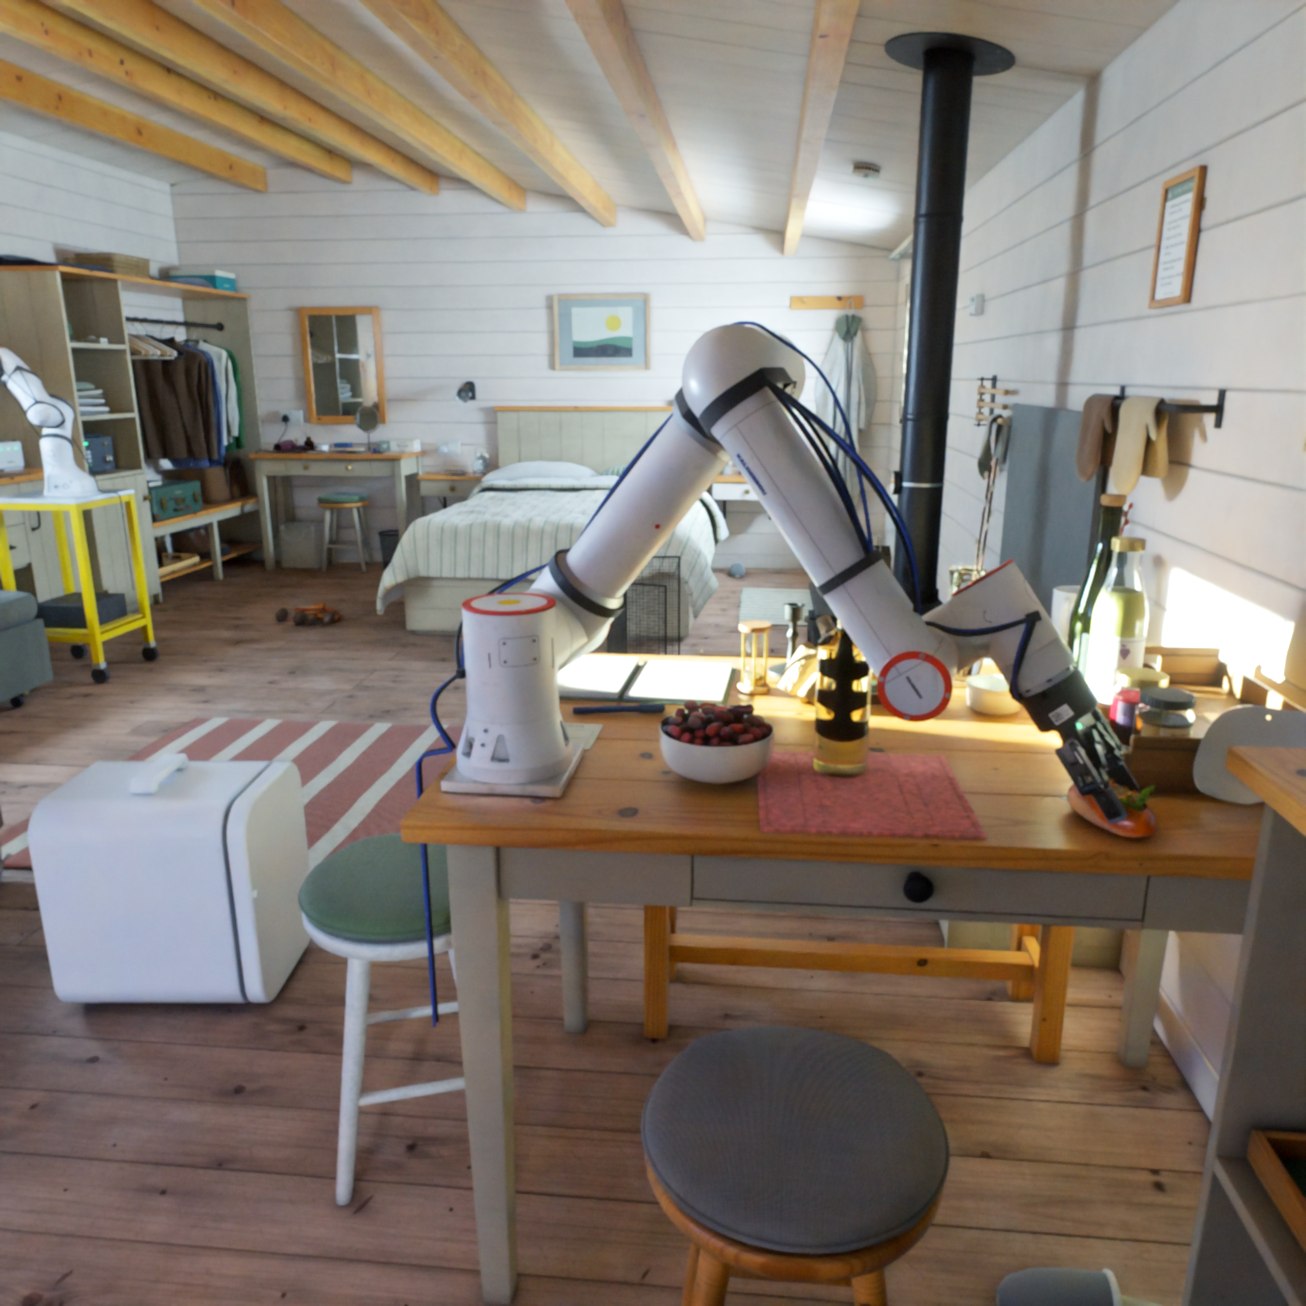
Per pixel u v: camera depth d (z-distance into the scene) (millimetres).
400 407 6752
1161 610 2045
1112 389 2363
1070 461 2576
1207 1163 1100
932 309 2669
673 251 6327
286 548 6772
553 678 1279
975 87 2794
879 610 1093
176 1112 1797
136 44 4085
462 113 4334
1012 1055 1943
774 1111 1088
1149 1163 1678
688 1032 2013
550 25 2895
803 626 5234
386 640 4972
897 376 6191
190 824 1947
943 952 2023
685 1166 1017
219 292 6286
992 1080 1874
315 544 6756
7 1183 1640
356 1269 1482
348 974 1558
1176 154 2025
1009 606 1147
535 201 6332
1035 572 2877
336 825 2926
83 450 5085
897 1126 1068
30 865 2683
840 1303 1426
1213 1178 1093
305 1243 1526
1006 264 3440
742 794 1263
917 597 1081
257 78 4092
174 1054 1951
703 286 6363
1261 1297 1126
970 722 1521
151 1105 1814
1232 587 1739
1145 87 2202
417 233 6452
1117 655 1458
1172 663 1672
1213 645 1808
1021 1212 1580
